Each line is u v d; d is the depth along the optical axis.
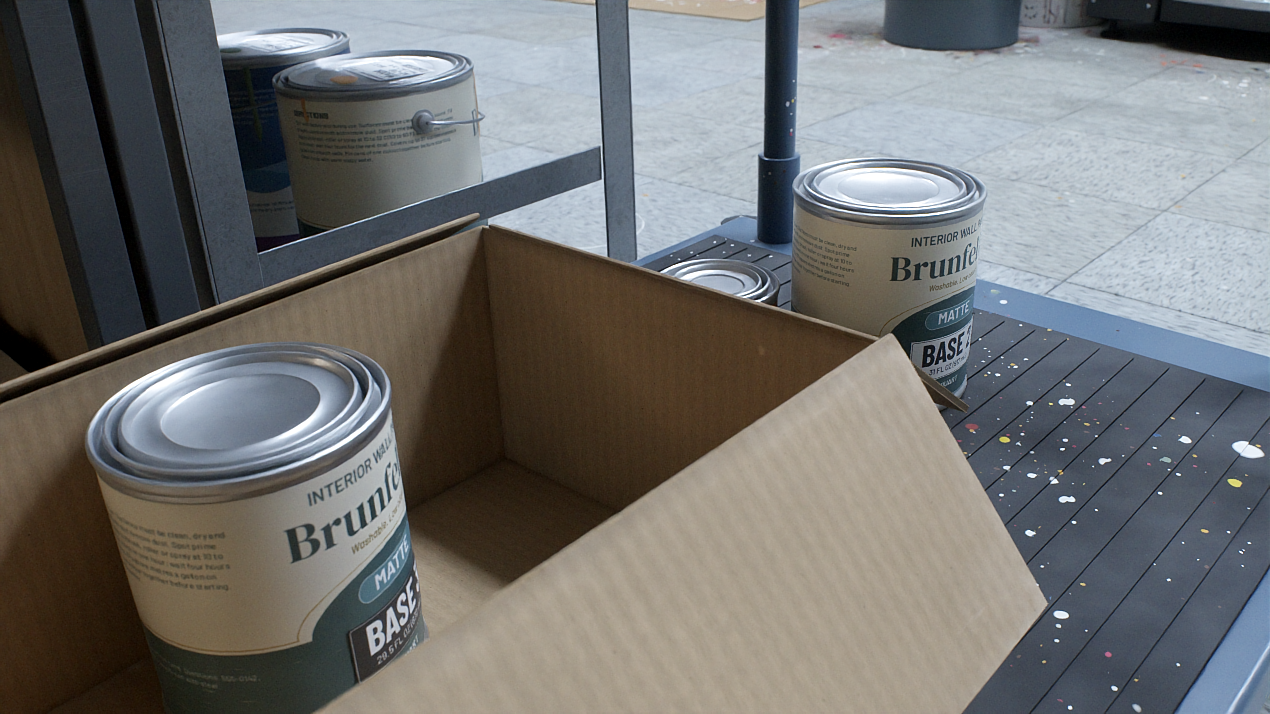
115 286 0.656
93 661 0.441
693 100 2.023
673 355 0.481
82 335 0.810
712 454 0.329
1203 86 2.016
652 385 0.497
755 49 2.431
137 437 0.385
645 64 2.324
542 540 0.526
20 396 0.415
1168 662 0.444
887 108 1.926
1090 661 0.447
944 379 0.626
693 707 0.291
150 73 0.655
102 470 0.362
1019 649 0.455
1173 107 1.884
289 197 1.047
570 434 0.550
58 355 0.874
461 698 0.256
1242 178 1.524
